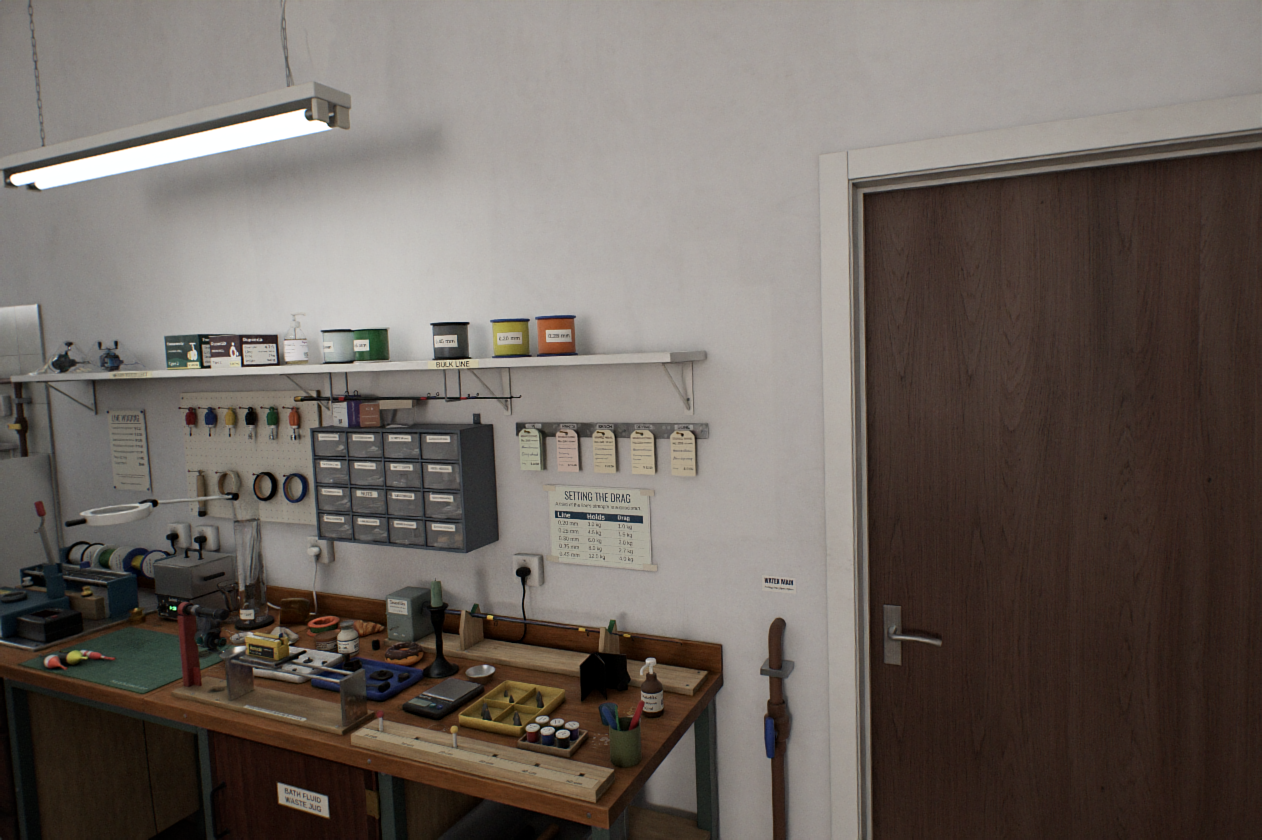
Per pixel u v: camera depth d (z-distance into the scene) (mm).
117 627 2533
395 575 2463
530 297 2165
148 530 2964
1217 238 1593
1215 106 1479
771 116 1843
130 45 2764
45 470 3154
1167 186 1621
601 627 1994
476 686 1921
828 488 1851
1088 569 1744
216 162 2635
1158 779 1723
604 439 2074
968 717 1880
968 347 1807
